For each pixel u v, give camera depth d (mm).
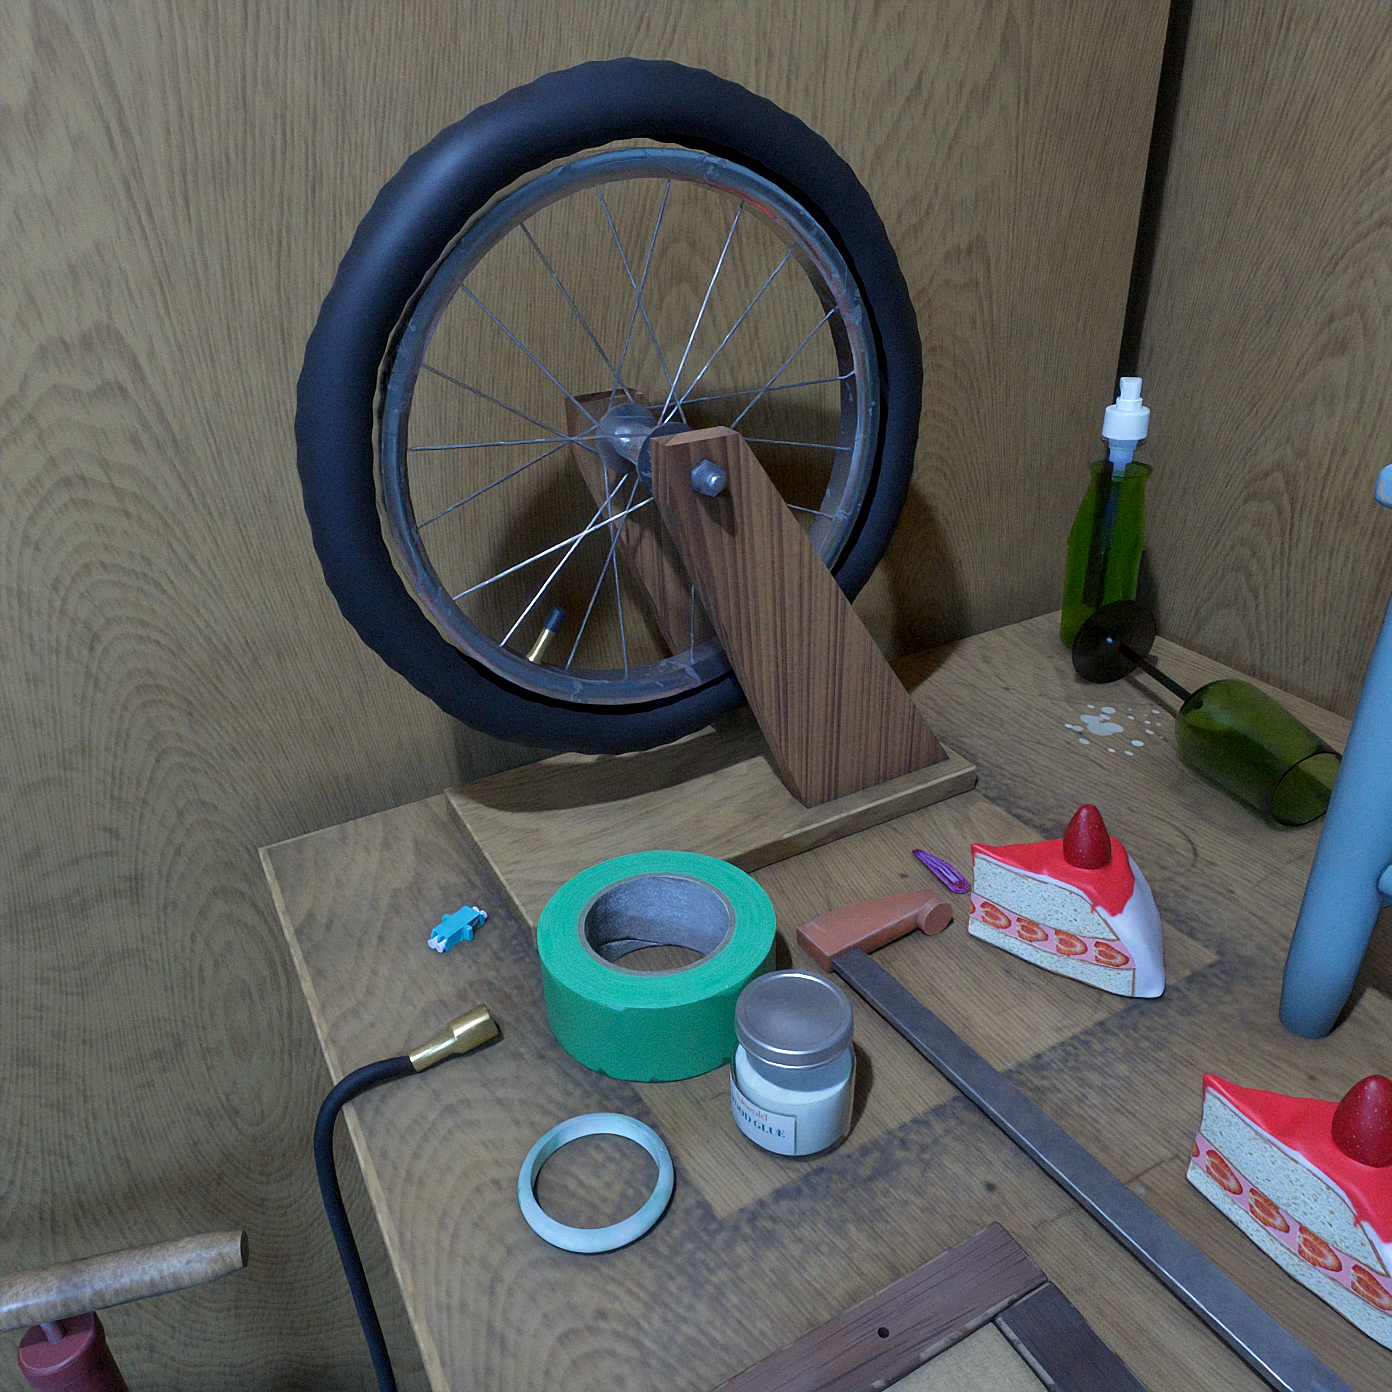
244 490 658
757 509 600
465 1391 411
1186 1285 426
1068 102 836
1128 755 797
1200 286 1003
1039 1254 453
